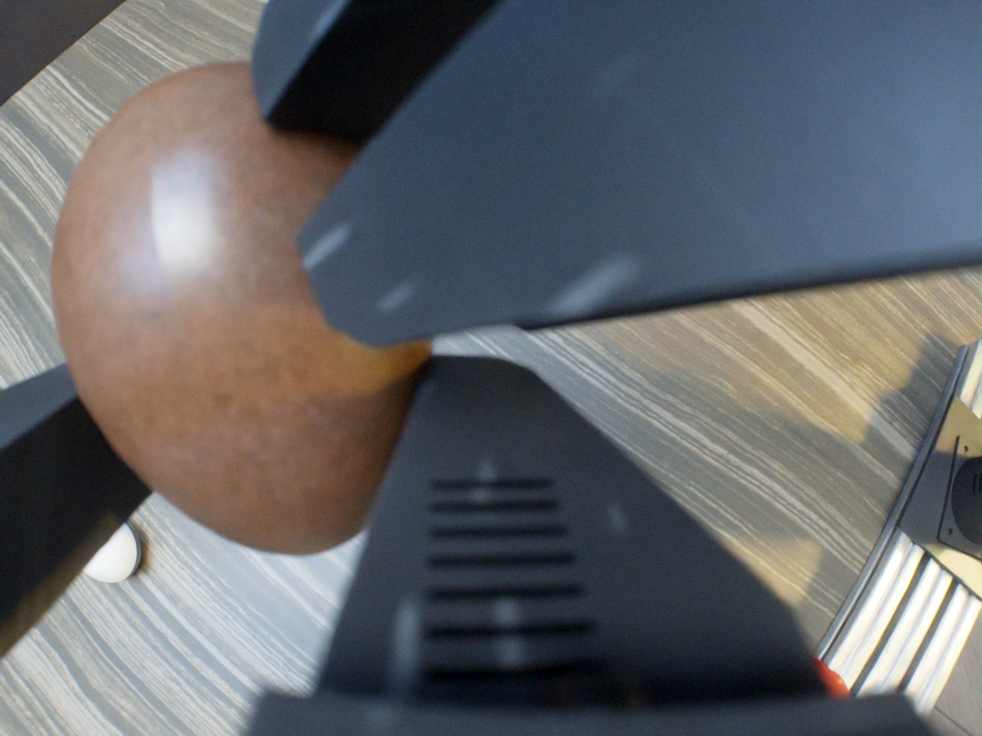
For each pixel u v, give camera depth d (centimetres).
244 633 37.7
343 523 8.4
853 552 41.0
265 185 6.3
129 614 37.3
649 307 5.8
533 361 43.9
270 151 6.4
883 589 37.3
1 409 7.2
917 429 43.9
